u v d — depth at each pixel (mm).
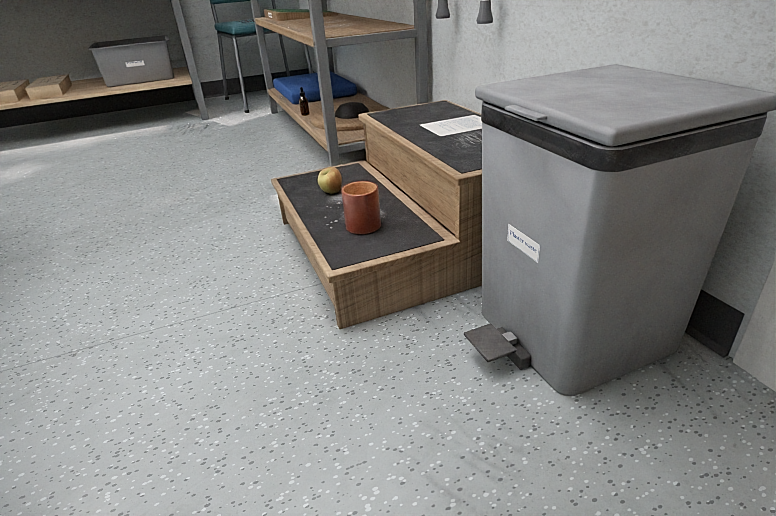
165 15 2961
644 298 803
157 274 1318
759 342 858
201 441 832
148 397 928
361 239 1106
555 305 806
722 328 927
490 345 919
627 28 961
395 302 1098
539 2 1168
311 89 2333
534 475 742
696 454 756
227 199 1738
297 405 890
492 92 806
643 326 845
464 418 843
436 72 1728
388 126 1348
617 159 621
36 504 745
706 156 689
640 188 664
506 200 858
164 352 1038
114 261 1394
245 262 1347
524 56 1269
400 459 780
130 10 2880
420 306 1127
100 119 2911
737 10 766
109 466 798
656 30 904
